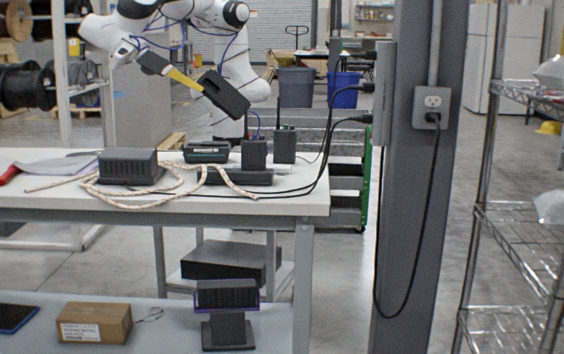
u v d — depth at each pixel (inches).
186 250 124.07
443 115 54.29
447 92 53.56
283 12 576.77
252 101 84.94
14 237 129.13
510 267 116.23
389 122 58.19
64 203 55.63
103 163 58.67
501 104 301.46
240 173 59.43
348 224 132.93
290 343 70.48
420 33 53.69
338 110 137.79
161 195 56.36
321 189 58.87
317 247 126.58
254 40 587.32
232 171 59.61
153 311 77.83
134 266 115.52
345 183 129.74
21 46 377.72
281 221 56.94
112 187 58.77
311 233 56.80
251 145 59.20
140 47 65.05
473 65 305.44
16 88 113.77
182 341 70.50
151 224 57.66
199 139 235.55
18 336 70.07
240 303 67.43
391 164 58.25
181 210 55.32
